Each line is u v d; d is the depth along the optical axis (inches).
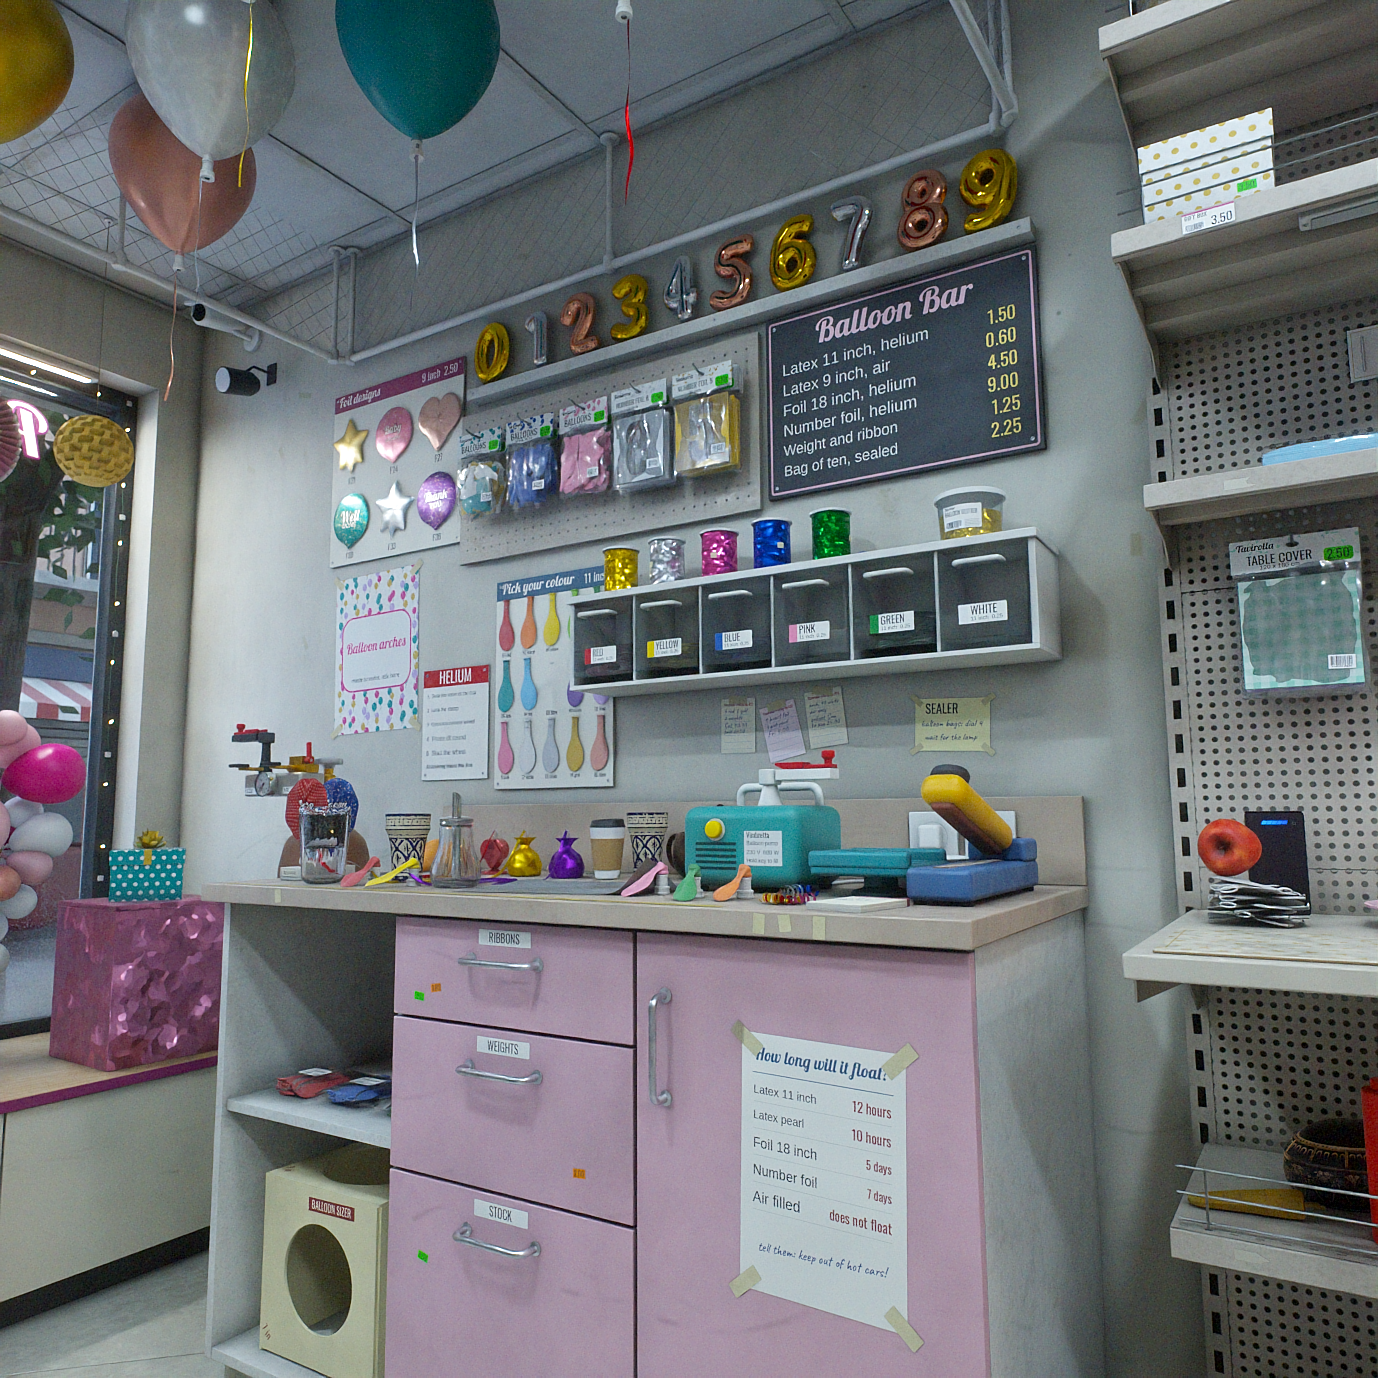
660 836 76.05
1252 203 47.17
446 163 92.79
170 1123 91.67
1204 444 60.02
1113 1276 60.83
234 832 110.14
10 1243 80.31
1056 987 56.57
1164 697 62.37
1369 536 55.20
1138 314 55.49
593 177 91.48
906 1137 45.02
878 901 49.09
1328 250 51.67
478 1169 57.81
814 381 76.83
